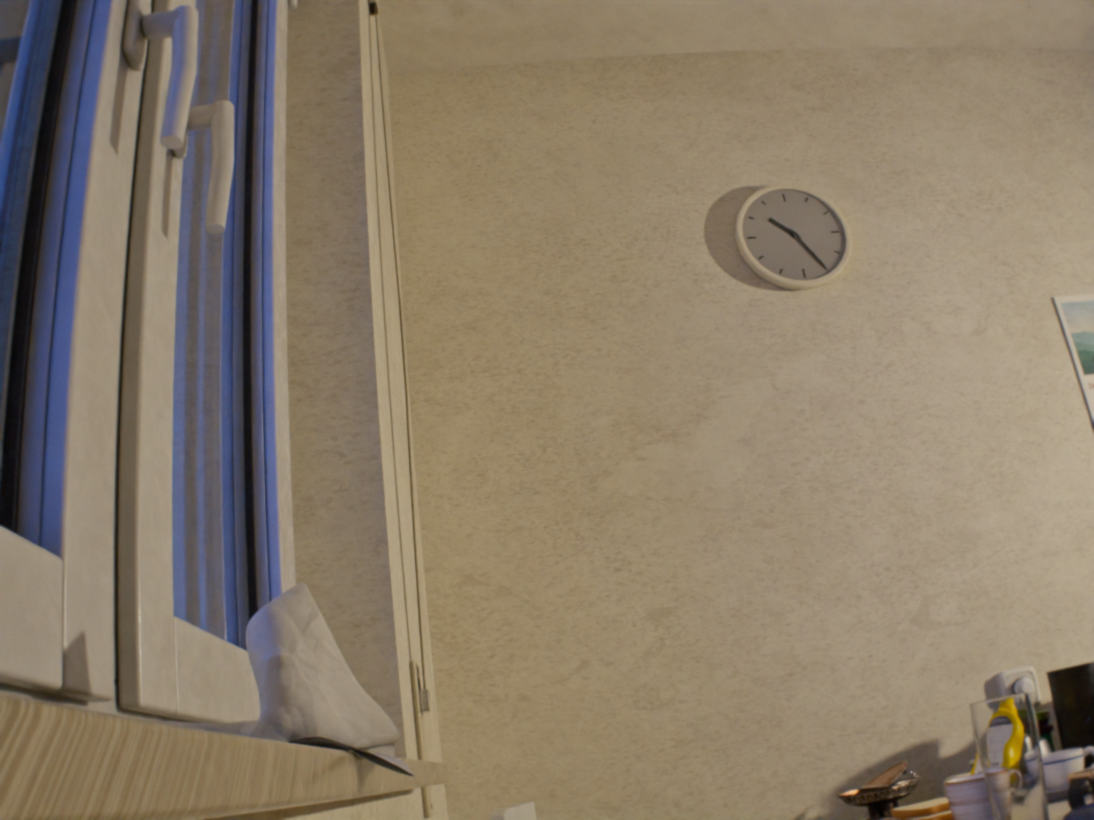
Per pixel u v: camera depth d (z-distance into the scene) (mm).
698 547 1853
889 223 2129
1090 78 2326
